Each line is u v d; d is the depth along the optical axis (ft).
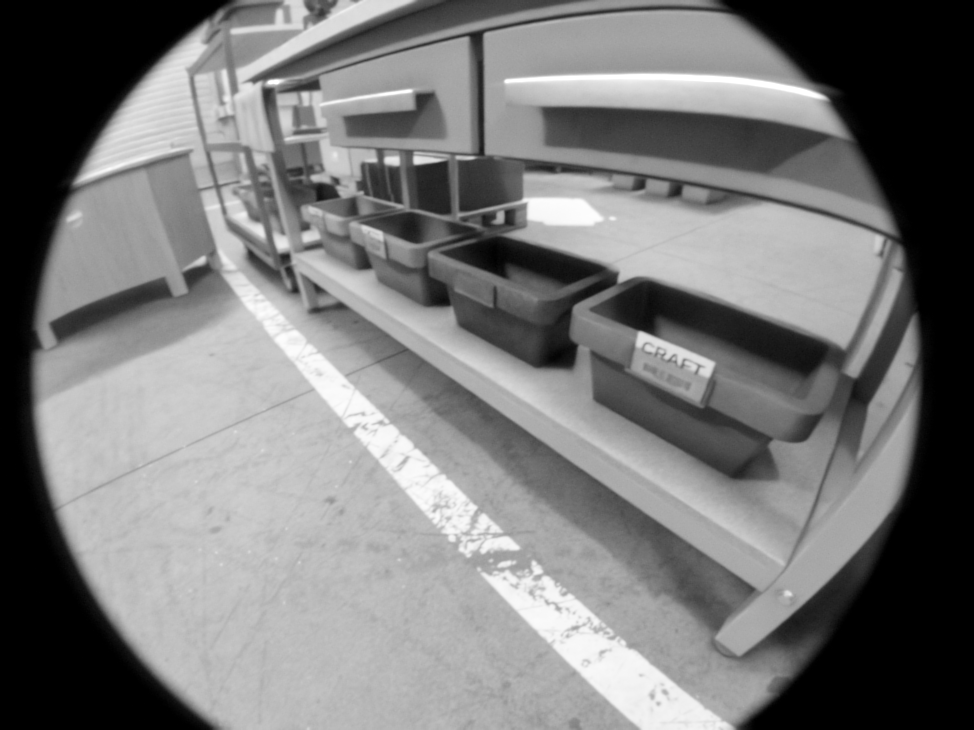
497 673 1.531
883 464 0.823
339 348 3.729
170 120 13.959
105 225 3.987
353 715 1.388
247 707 1.368
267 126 2.456
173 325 4.259
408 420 2.864
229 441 2.697
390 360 3.538
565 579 1.873
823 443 1.598
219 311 4.516
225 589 1.810
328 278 3.397
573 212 8.123
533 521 2.154
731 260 5.715
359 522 2.163
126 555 1.911
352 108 1.826
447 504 2.256
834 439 1.614
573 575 1.889
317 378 3.323
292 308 4.503
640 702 1.400
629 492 1.604
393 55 1.603
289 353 3.671
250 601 1.769
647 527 2.095
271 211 4.543
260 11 3.374
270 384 3.264
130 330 4.208
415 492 2.330
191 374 3.412
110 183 3.833
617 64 0.960
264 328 4.110
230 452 2.608
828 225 8.136
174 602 1.725
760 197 0.905
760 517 1.319
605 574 1.885
